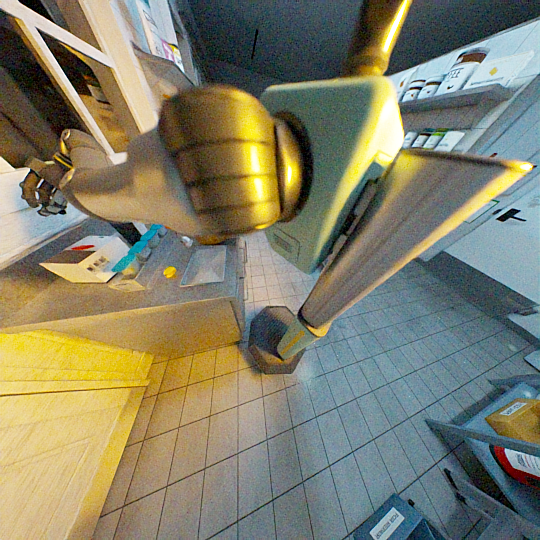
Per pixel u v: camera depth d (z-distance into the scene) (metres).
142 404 0.819
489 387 1.145
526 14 1.555
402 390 1.047
